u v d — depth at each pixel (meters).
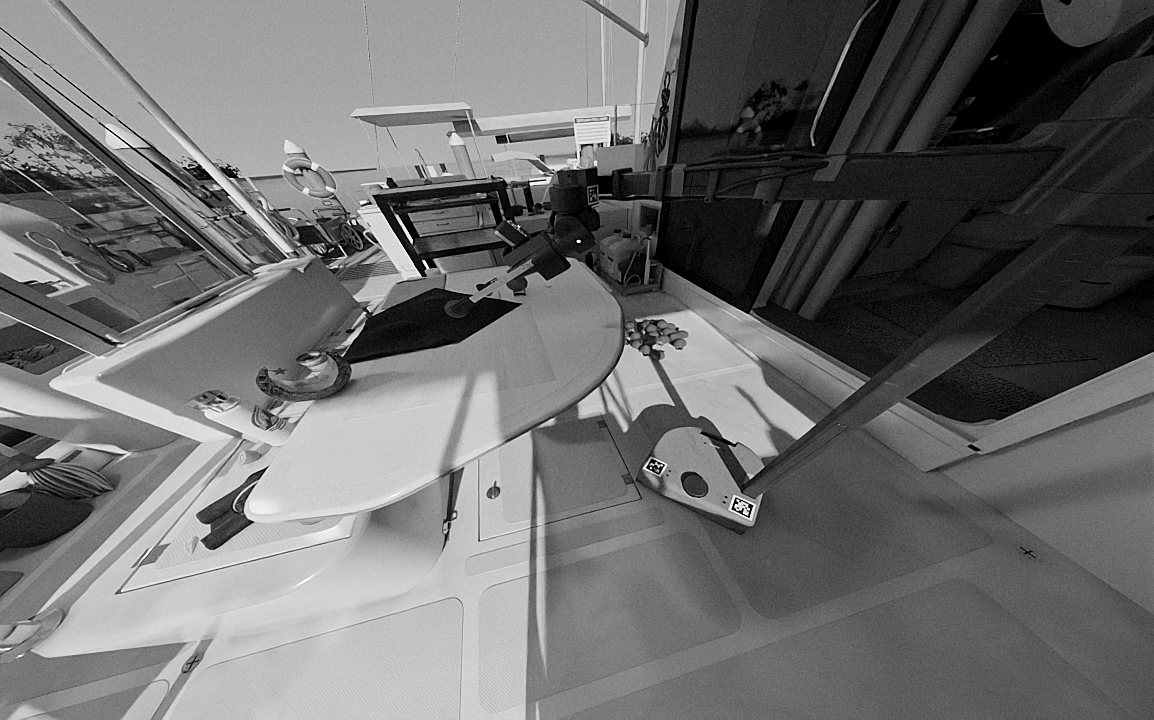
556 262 0.488
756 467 0.911
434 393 0.591
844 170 0.298
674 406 1.328
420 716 0.634
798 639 0.689
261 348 0.986
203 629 0.564
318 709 0.653
